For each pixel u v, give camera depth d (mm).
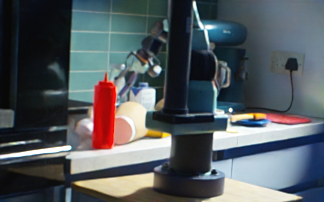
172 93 1839
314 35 3223
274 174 2865
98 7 2832
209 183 1940
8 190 1841
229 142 2561
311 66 3247
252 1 3343
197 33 1953
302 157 3022
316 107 3259
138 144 2262
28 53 1821
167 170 1953
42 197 2001
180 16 1805
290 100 3313
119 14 2929
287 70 3294
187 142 1939
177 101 1843
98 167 2065
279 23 3294
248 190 2069
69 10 1903
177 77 1832
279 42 3305
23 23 1794
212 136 1971
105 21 2874
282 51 3296
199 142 1943
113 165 2112
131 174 2275
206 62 1921
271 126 2868
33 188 1905
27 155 1789
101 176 2171
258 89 3382
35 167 1899
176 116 1829
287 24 3277
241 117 2785
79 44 2786
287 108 3325
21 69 1812
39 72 1858
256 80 3381
